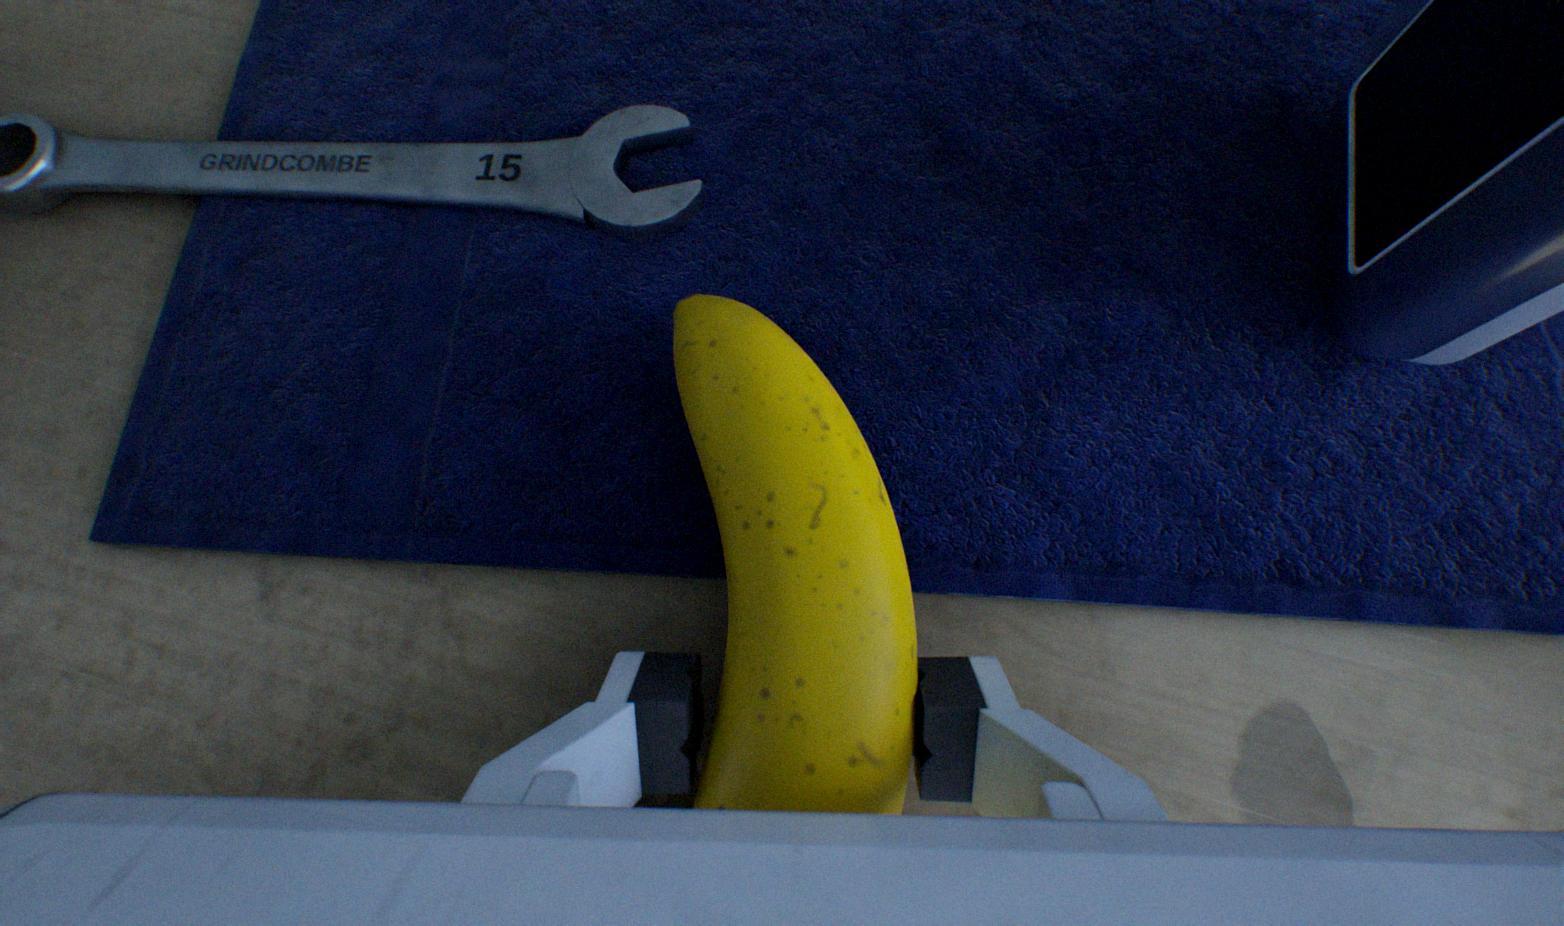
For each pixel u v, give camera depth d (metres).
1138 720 0.144
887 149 0.179
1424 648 0.144
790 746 0.109
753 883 0.071
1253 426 0.154
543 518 0.159
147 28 0.213
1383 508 0.148
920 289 0.168
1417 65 0.137
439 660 0.157
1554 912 0.067
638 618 0.156
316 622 0.161
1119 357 0.161
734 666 0.119
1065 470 0.155
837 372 0.164
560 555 0.157
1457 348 0.135
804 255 0.172
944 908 0.068
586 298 0.173
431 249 0.180
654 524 0.157
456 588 0.161
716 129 0.184
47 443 0.178
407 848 0.076
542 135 0.187
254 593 0.164
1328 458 0.151
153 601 0.165
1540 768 0.137
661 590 0.158
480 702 0.154
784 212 0.176
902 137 0.180
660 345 0.169
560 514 0.159
